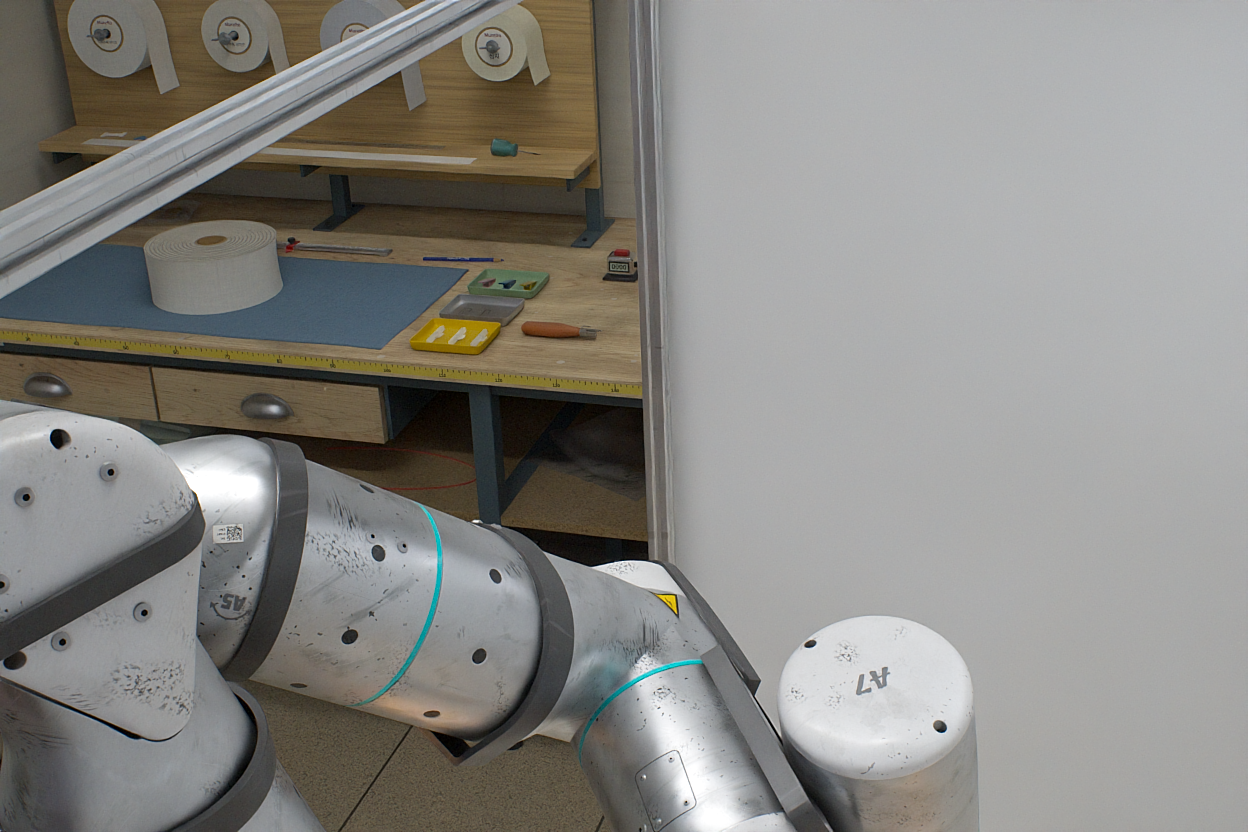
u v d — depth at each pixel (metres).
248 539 0.702
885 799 0.801
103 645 0.592
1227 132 1.205
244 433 3.217
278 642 0.723
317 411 2.891
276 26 3.270
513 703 0.805
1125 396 1.311
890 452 1.390
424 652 0.764
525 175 3.127
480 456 2.830
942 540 1.410
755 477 1.437
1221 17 1.174
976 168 1.269
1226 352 1.273
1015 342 1.318
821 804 0.825
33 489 0.572
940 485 1.389
